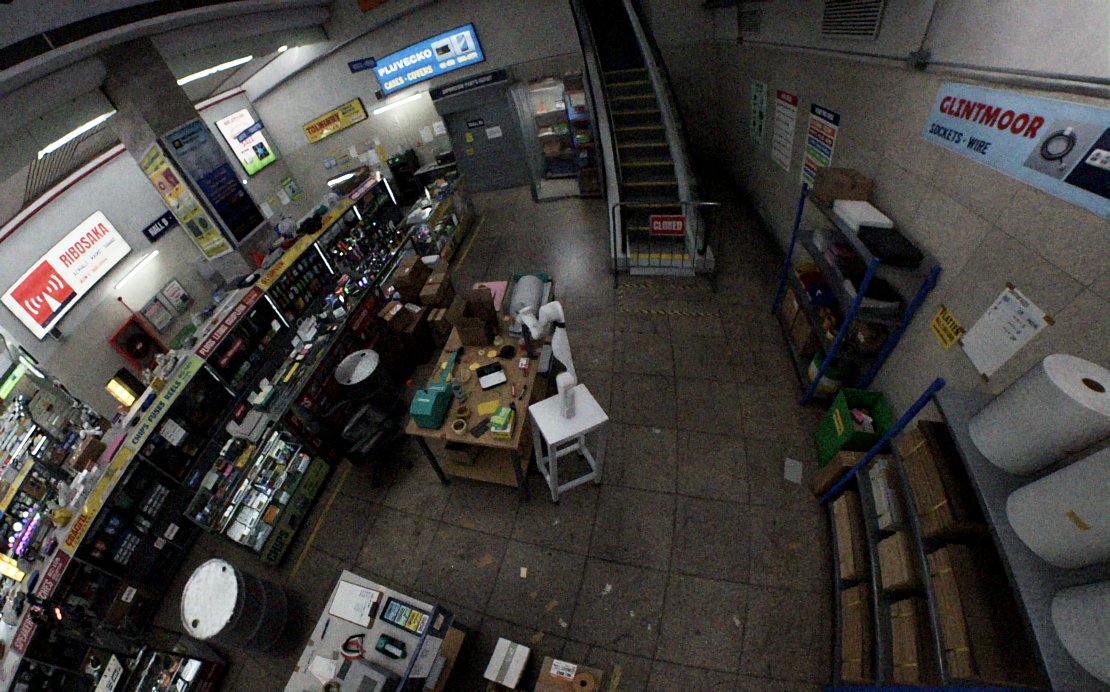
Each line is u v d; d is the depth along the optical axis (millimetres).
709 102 3655
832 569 1278
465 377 2588
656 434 2530
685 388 2621
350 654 1748
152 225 6176
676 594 1813
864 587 933
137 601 3294
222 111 6795
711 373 2568
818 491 1552
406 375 4116
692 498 2113
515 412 2257
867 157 1036
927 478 650
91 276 5369
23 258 4253
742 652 1375
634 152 3994
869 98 827
